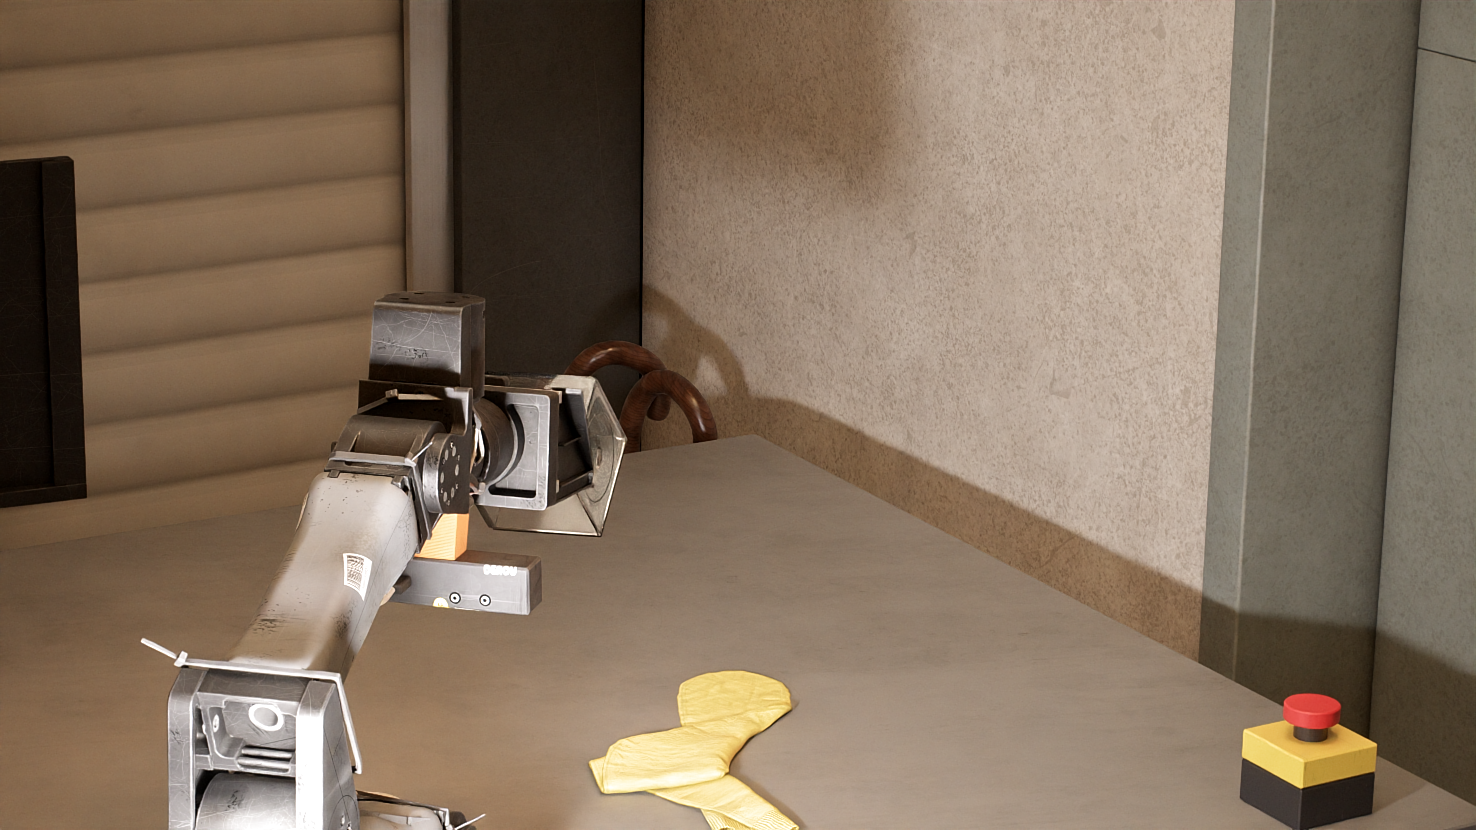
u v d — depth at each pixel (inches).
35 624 113.66
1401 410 123.71
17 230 128.01
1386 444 124.64
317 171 147.03
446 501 81.35
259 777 75.75
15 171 127.40
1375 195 121.35
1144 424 126.33
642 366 138.37
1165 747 105.27
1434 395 122.20
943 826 99.43
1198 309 122.87
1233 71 118.91
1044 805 100.97
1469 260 119.81
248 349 147.42
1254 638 123.58
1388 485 124.83
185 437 146.86
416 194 148.47
